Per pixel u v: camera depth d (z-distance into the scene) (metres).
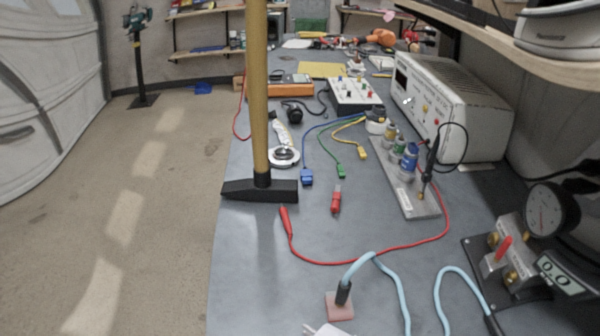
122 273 1.233
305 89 0.772
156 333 0.989
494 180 0.514
